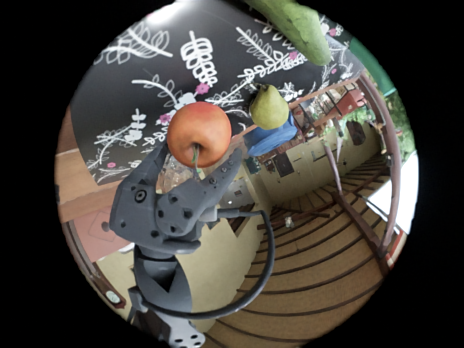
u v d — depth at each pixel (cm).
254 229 411.0
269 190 770.5
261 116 14.1
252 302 120.4
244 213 6.6
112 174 10.0
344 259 76.4
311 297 58.2
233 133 25.7
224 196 979.6
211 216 5.8
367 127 269.7
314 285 77.6
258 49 5.0
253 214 6.7
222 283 173.7
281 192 729.2
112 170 9.4
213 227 252.7
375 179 133.6
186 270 137.9
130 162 12.1
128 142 8.5
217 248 229.7
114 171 10.0
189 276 133.2
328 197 357.4
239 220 623.7
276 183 736.0
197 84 7.8
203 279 149.6
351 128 376.3
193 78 6.8
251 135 86.0
